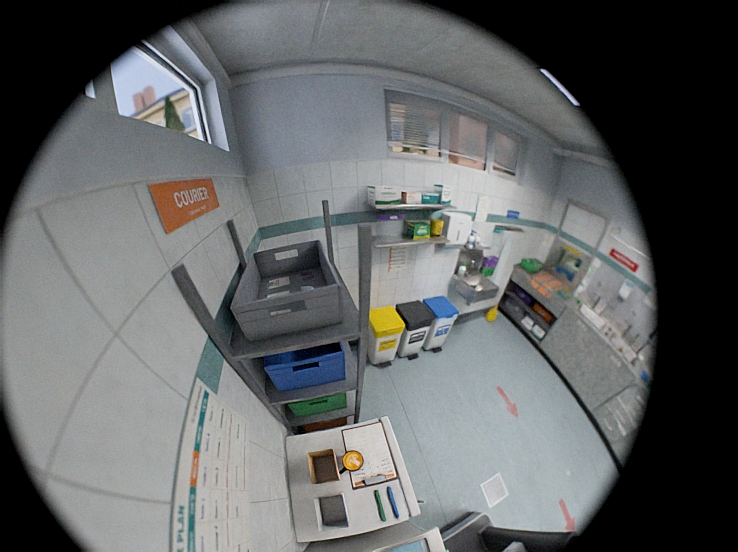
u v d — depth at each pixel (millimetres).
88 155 92
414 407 1703
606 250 742
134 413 179
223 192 655
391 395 1847
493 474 1013
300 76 629
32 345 58
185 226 388
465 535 621
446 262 1794
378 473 717
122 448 137
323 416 1010
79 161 82
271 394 785
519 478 882
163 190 282
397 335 1832
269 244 1418
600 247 815
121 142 141
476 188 1251
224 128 631
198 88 416
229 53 343
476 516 700
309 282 768
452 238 1465
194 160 405
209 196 515
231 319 629
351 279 1770
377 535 585
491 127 835
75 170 82
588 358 964
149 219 256
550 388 1366
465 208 1391
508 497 807
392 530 597
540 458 910
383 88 721
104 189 140
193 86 384
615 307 739
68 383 93
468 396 1651
